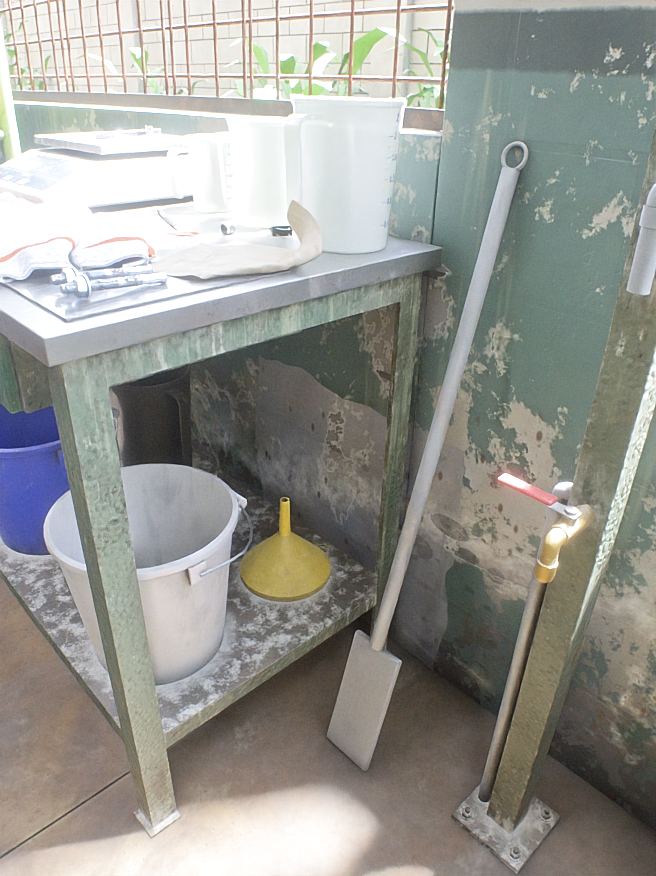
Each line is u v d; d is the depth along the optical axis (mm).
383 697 1087
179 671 1042
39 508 1248
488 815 1056
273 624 1175
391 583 1040
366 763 1128
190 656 1037
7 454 1158
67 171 1110
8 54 8060
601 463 706
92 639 1028
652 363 632
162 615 953
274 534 1276
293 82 3703
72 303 675
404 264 914
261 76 1258
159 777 992
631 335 636
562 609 809
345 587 1266
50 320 637
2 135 1698
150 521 1168
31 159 1232
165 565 899
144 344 695
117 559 778
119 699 903
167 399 1446
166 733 971
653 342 623
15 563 1297
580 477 730
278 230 990
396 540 1226
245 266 772
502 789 1008
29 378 835
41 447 1173
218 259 833
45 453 1189
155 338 679
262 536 1399
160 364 719
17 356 813
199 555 923
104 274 734
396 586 1039
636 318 627
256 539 1390
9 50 7378
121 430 1485
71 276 705
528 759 942
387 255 905
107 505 739
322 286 819
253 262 828
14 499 1229
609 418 682
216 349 765
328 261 866
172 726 981
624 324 638
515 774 974
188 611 977
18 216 839
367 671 1108
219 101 1347
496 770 1039
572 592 789
